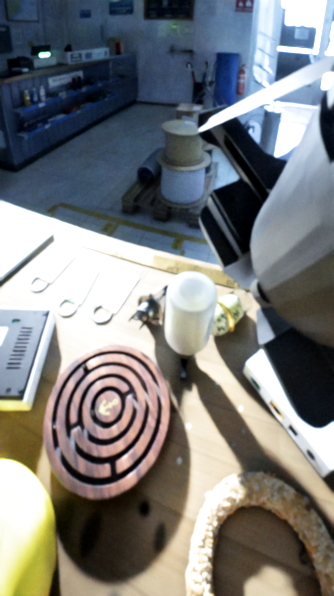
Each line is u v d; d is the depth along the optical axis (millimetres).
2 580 109
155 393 231
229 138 127
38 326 279
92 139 3190
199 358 276
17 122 2252
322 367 75
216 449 199
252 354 279
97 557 142
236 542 149
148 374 248
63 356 271
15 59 2355
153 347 288
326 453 177
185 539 151
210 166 2187
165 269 403
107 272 395
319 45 4565
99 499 161
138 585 132
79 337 294
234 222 98
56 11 4763
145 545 148
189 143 1645
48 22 4907
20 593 108
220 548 147
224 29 3985
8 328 273
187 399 237
